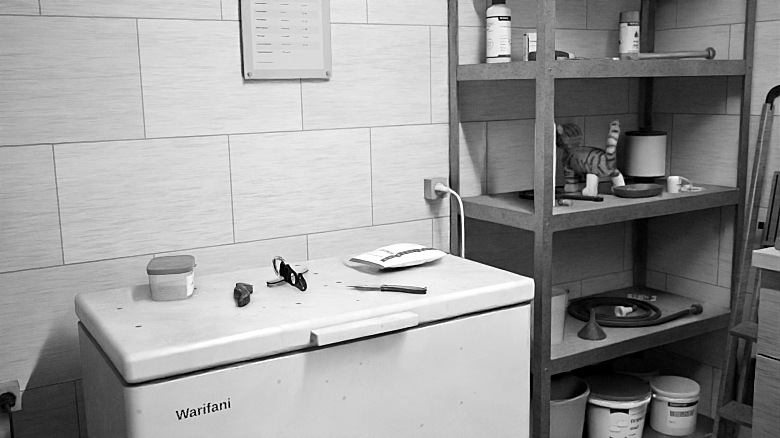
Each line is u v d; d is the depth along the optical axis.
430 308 1.752
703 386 2.855
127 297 1.811
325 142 2.262
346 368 1.662
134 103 1.969
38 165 1.872
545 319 2.197
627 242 2.986
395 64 2.349
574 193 2.559
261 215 2.188
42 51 1.844
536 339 2.219
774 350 1.940
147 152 2.002
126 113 1.962
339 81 2.259
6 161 1.835
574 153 2.543
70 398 1.983
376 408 1.717
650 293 2.899
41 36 1.839
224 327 1.569
